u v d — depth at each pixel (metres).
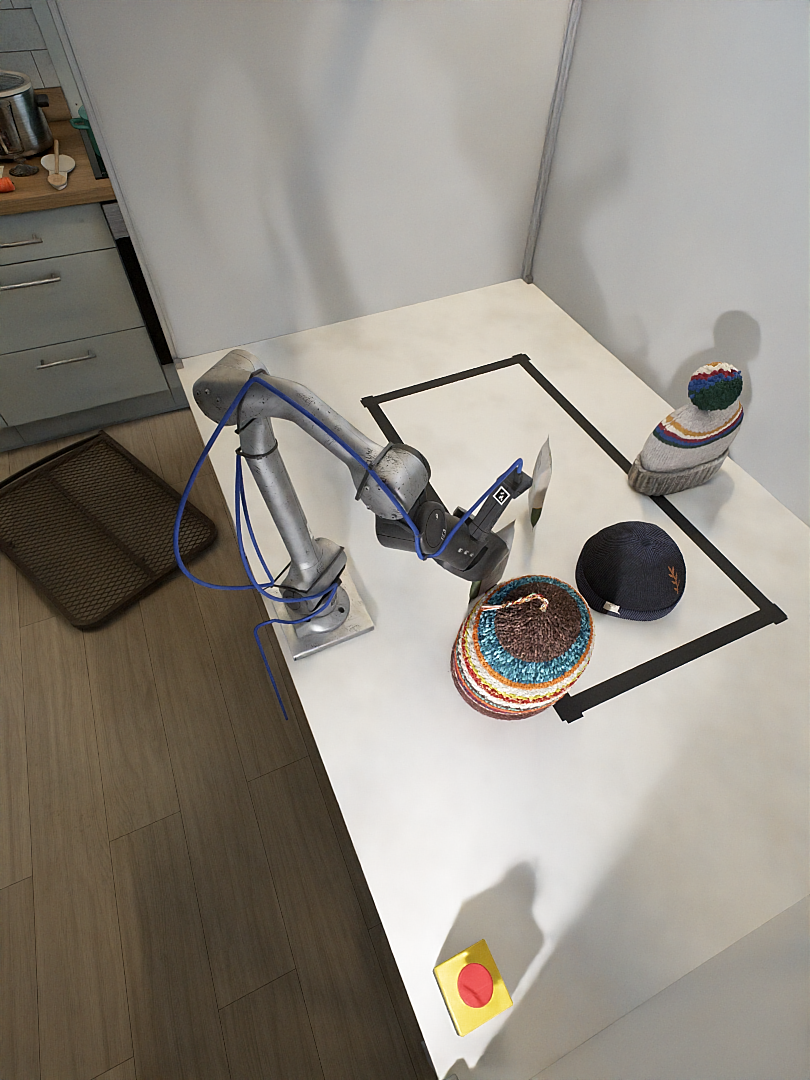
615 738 0.929
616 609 1.038
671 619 1.062
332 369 1.494
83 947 1.421
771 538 1.180
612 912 0.788
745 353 1.201
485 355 1.540
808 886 0.812
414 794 0.873
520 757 0.909
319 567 0.928
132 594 1.969
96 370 2.274
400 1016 1.350
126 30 1.040
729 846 0.839
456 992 0.691
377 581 1.103
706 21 1.070
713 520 1.206
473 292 1.726
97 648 1.895
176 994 1.369
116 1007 1.355
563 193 1.526
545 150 1.512
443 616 1.059
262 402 0.664
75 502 2.208
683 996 0.654
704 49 1.088
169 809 1.606
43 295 2.017
